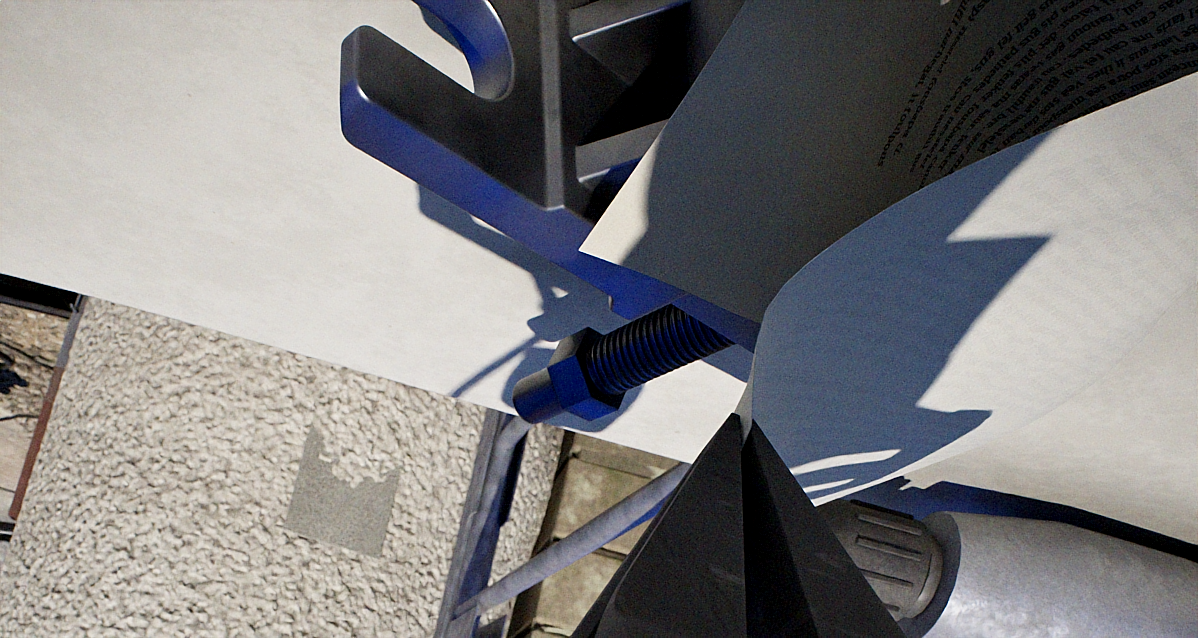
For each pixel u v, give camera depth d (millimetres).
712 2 189
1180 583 400
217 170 316
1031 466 391
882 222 148
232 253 366
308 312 398
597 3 206
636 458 2075
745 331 264
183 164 317
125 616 1632
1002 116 212
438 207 311
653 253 192
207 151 307
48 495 1771
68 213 361
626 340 299
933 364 214
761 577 158
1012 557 393
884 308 184
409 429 1740
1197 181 158
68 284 419
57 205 357
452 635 1349
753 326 262
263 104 280
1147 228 176
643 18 202
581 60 208
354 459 1705
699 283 200
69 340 2098
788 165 182
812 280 160
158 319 1741
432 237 328
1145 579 396
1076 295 199
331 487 1689
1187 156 145
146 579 1638
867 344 196
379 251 343
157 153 314
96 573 1661
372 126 174
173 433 1683
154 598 1631
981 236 164
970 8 183
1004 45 194
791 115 174
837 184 191
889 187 205
